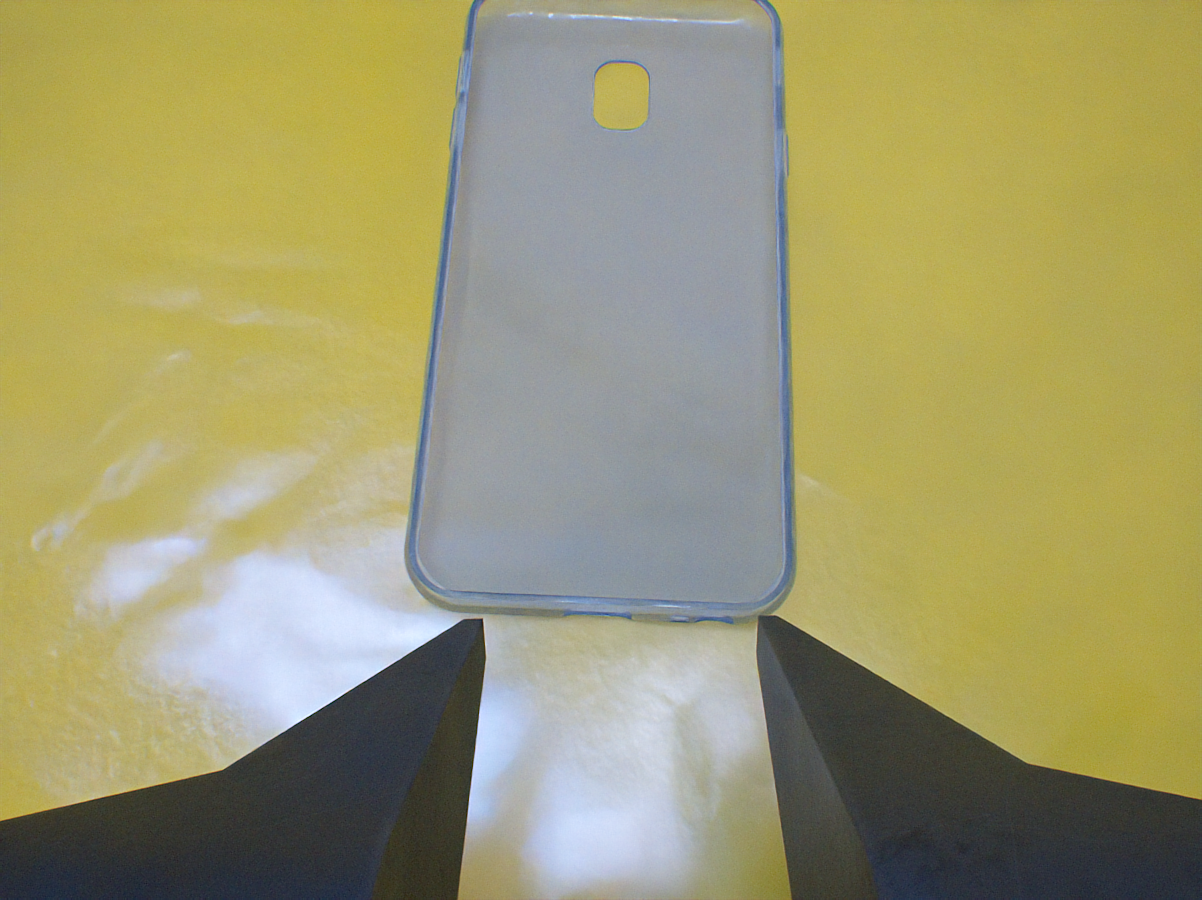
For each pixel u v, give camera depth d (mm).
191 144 224
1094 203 218
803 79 230
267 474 196
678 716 180
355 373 204
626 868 171
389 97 228
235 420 200
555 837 173
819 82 230
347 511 194
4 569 190
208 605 187
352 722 95
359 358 205
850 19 236
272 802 79
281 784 82
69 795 175
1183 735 179
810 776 92
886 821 75
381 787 81
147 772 177
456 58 232
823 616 186
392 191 219
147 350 206
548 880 171
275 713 180
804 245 214
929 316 208
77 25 235
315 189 219
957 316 208
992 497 195
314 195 219
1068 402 202
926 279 212
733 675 183
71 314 209
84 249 214
